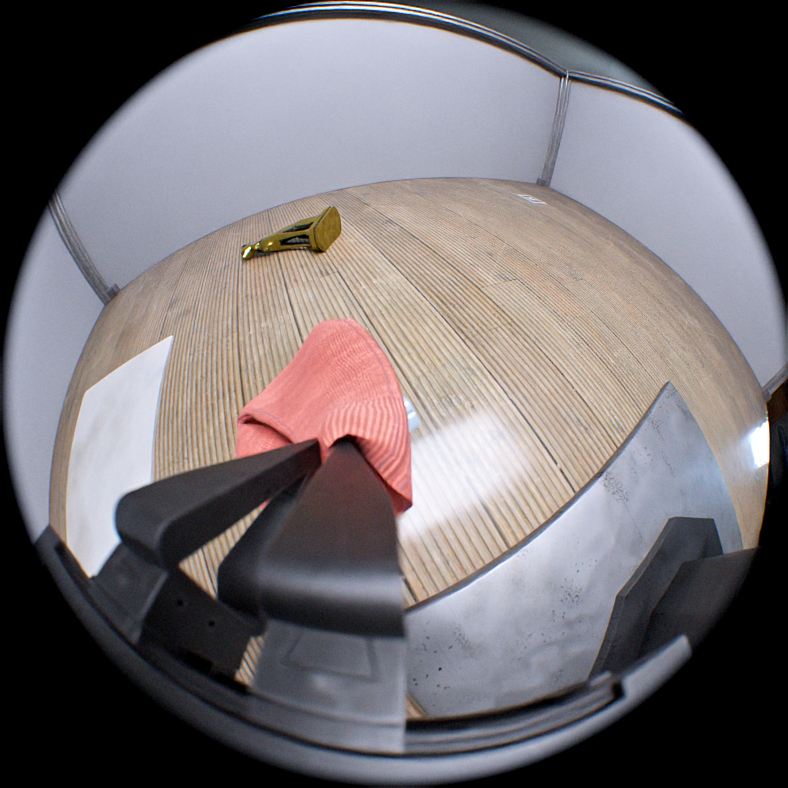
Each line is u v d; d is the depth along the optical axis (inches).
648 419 6.15
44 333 5.20
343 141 16.07
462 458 6.42
